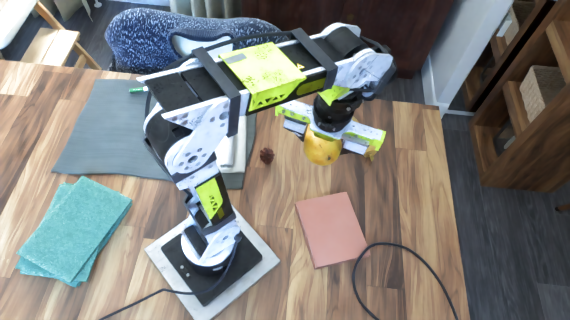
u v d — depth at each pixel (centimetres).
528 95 157.0
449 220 86.7
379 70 55.0
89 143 93.0
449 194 90.1
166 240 80.4
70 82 102.7
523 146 153.2
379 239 83.8
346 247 81.0
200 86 41.3
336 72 48.4
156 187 88.0
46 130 94.6
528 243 166.7
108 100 99.8
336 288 78.1
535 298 154.8
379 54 51.8
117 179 88.6
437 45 199.0
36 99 99.3
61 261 76.1
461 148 190.7
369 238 83.8
